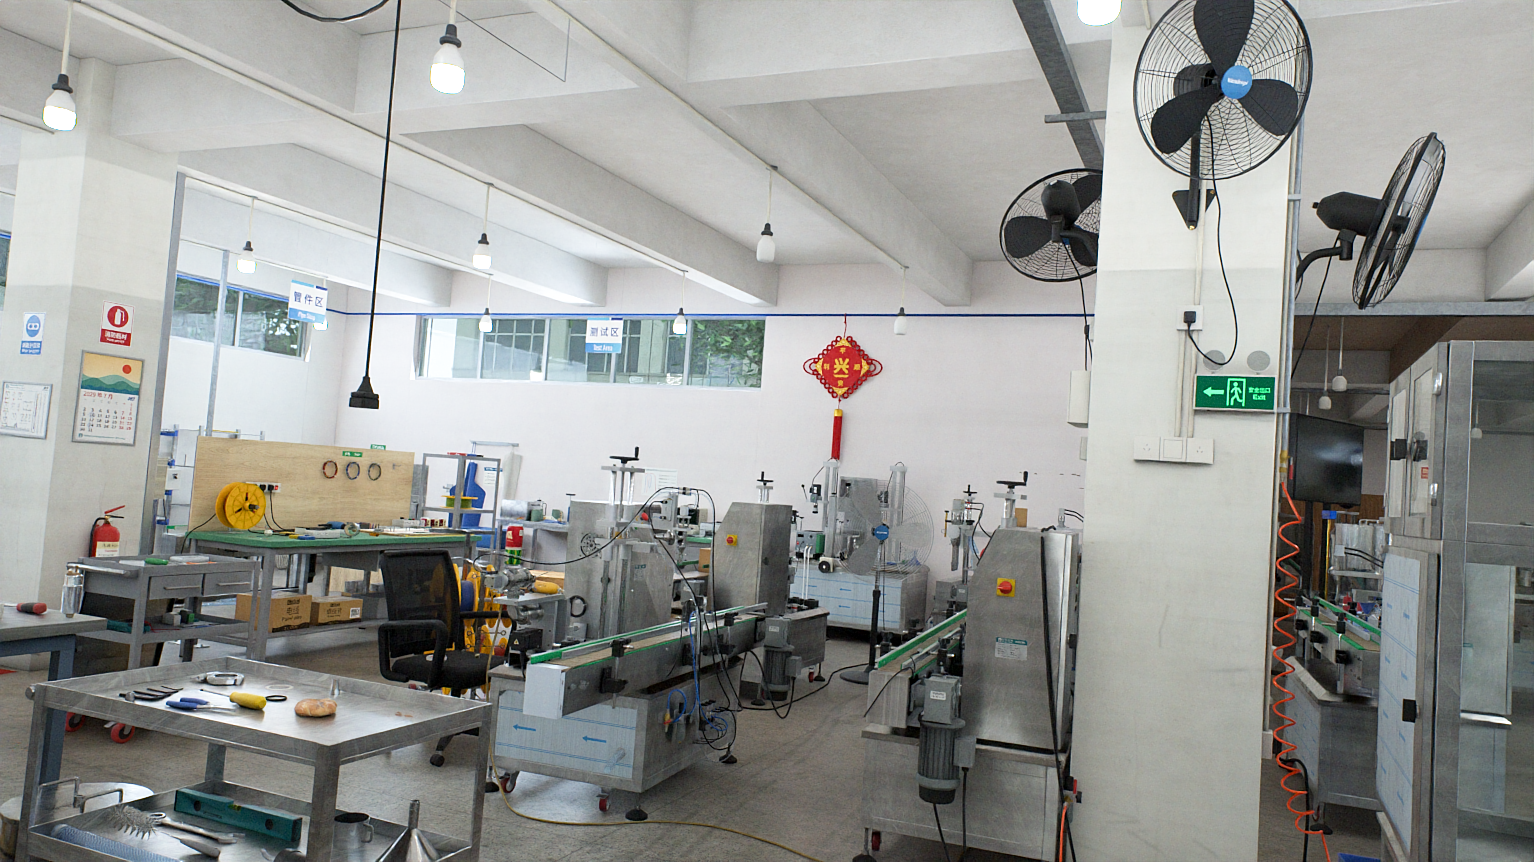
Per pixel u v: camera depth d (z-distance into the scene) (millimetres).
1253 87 3550
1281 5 3777
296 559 8095
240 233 9908
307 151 7915
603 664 3800
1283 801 5265
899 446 10186
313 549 6919
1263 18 3542
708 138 6968
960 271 9599
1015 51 4259
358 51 5669
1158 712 3761
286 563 12187
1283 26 3769
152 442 7069
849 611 9512
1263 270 3733
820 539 9693
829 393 10471
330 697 2583
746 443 10841
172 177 6816
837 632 10135
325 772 2035
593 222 7745
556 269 10797
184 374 11221
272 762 4695
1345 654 4831
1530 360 2356
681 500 11094
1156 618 3786
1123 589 3838
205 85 6133
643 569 4972
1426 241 8268
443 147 6286
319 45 5436
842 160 6723
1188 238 3840
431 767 4775
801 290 10724
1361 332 12335
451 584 5428
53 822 2433
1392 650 2899
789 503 10600
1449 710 2367
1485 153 6283
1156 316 3863
